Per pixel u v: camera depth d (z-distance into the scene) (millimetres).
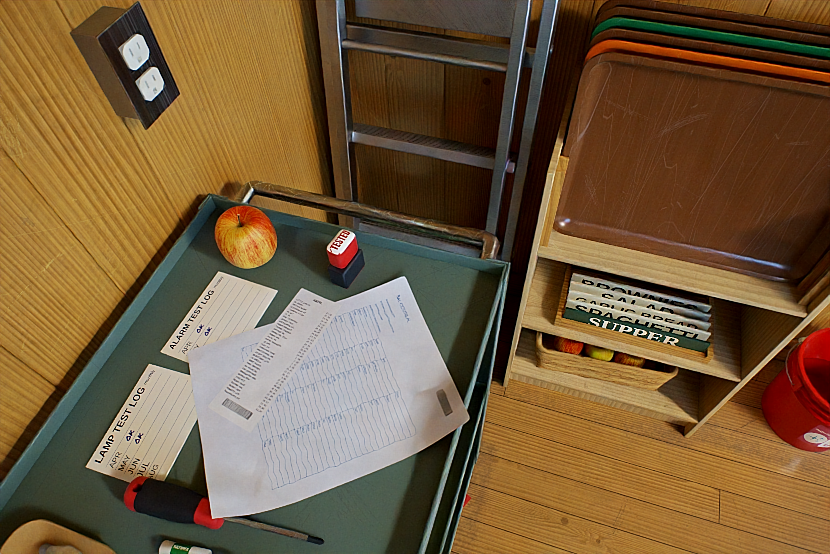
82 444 592
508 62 852
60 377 632
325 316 675
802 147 797
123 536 535
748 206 895
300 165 1084
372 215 767
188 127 743
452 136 1284
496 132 1234
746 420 1426
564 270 1315
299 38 964
